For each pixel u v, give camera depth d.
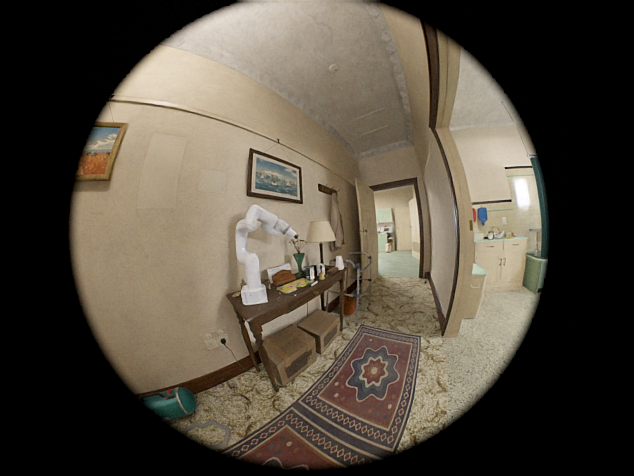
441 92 0.366
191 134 0.572
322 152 1.781
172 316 0.460
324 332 0.977
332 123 1.893
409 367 0.569
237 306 0.590
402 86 0.902
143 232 0.403
